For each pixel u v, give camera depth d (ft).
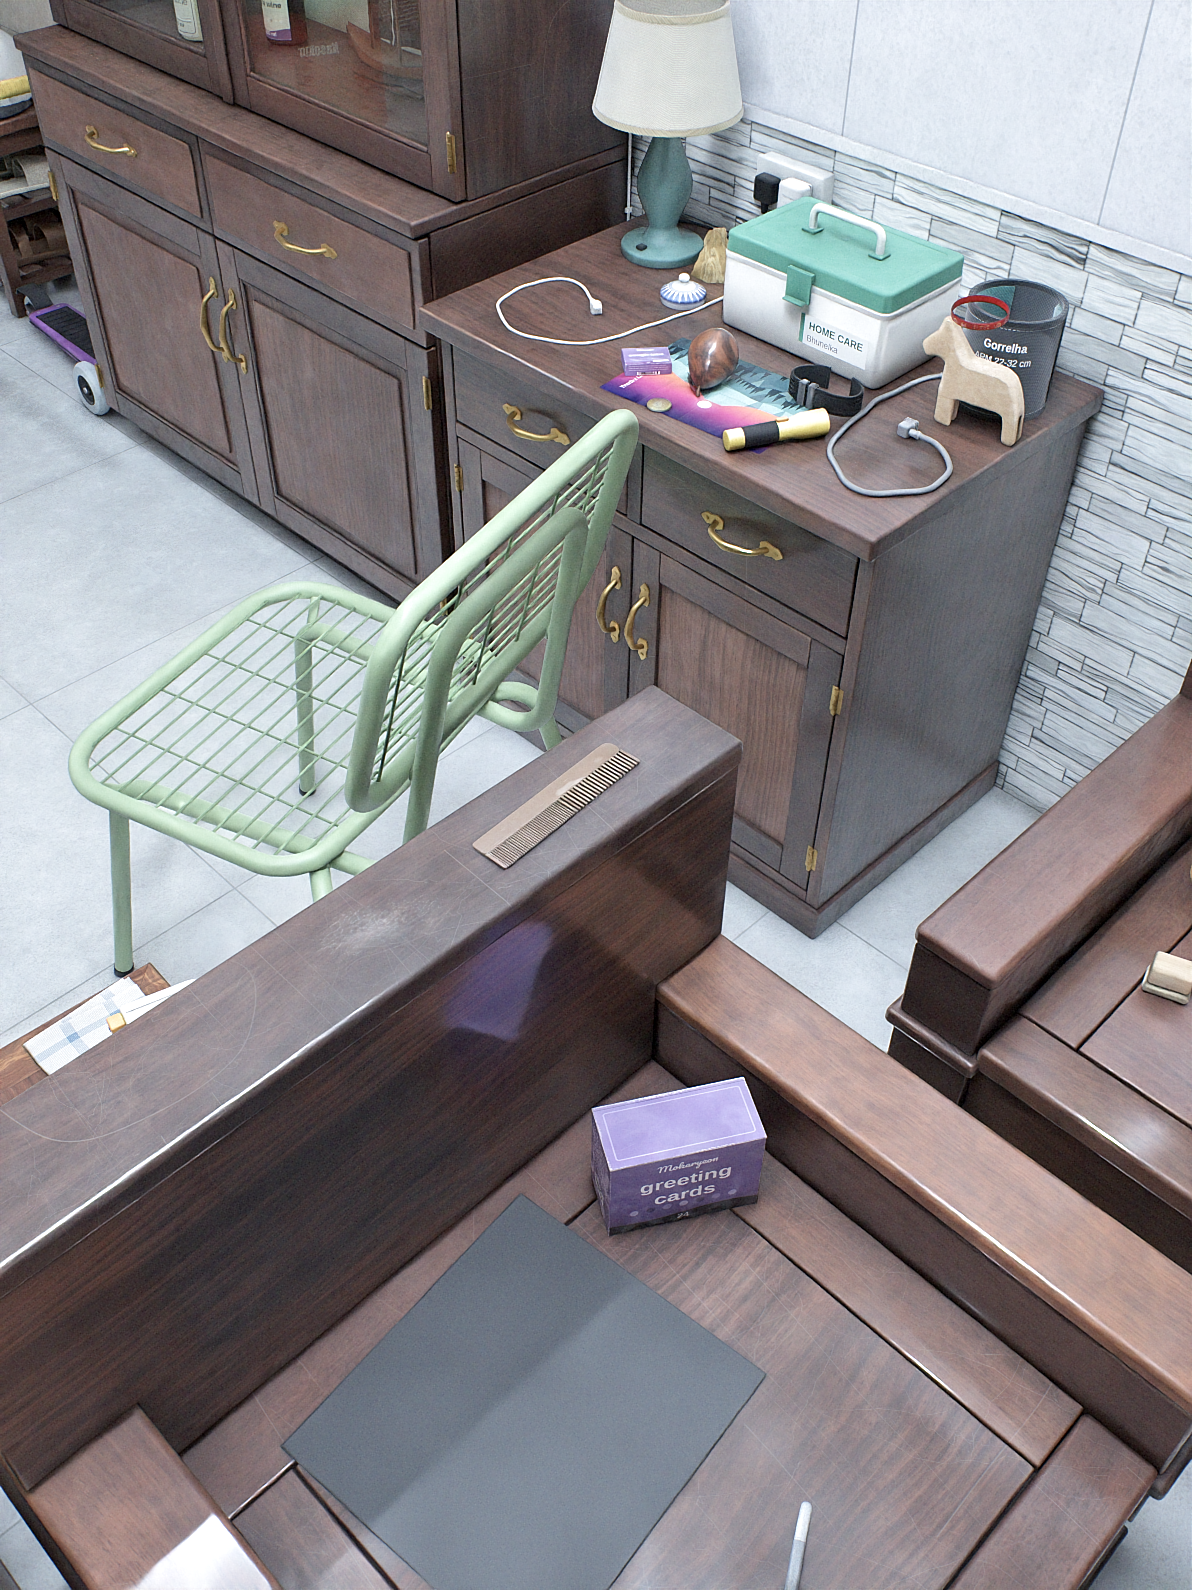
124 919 6.733
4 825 7.743
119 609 9.074
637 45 6.443
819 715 6.395
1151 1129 4.981
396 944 3.863
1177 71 5.531
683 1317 4.479
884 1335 4.456
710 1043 4.853
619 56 6.526
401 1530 4.035
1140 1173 4.916
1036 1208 4.323
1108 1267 4.192
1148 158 5.768
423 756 5.179
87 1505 3.704
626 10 6.418
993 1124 5.405
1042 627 7.264
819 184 6.800
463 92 6.687
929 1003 5.269
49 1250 3.277
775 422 5.968
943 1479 4.155
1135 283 6.051
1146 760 5.708
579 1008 4.574
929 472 5.884
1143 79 5.634
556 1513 4.070
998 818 7.850
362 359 7.807
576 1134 4.946
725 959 4.982
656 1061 5.182
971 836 7.753
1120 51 5.644
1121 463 6.505
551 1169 4.850
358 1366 4.361
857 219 6.282
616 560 6.883
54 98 8.709
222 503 9.915
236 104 7.902
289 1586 3.940
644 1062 5.143
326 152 7.443
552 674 6.020
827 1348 4.425
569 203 7.502
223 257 8.253
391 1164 4.219
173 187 8.242
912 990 5.302
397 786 5.251
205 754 8.148
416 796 5.330
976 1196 4.350
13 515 9.790
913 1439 4.234
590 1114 5.003
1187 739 5.797
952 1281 4.502
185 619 9.009
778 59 6.752
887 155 6.573
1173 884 5.782
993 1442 4.230
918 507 5.705
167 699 8.476
